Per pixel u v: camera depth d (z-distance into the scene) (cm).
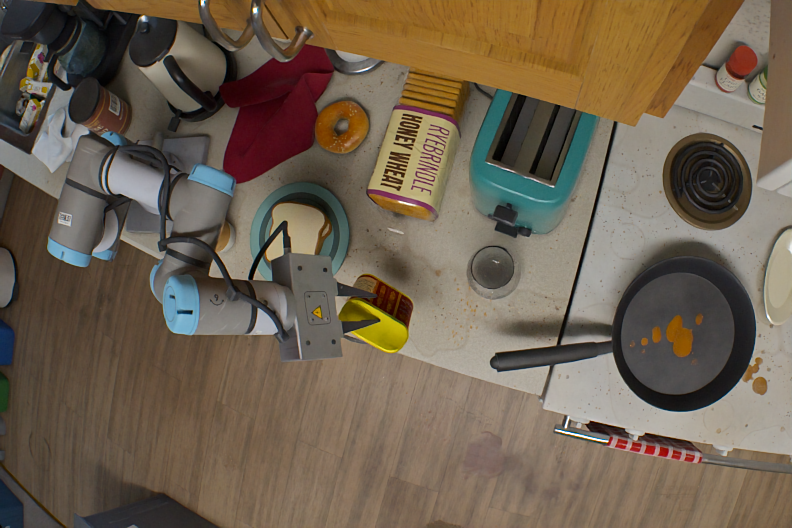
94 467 159.4
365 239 92.5
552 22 36.2
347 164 95.8
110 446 162.6
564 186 75.0
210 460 164.0
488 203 82.1
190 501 159.0
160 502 150.2
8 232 184.8
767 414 84.2
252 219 93.4
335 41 47.9
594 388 86.2
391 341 73.5
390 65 100.5
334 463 165.6
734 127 97.2
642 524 159.5
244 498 160.8
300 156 96.3
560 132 84.2
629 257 91.5
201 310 47.4
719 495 161.2
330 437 167.9
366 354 175.3
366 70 99.3
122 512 126.6
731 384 80.4
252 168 94.8
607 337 88.3
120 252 183.2
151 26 79.2
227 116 98.5
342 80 99.9
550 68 42.4
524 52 42.2
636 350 85.9
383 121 97.7
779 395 84.9
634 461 165.6
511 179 75.2
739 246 91.8
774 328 88.0
